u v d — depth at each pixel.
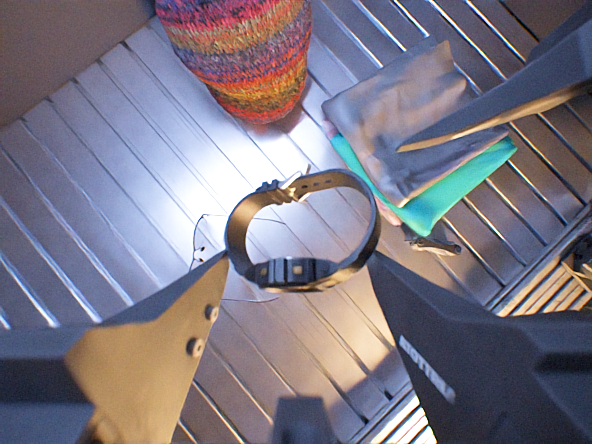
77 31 0.388
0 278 0.402
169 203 0.421
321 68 0.451
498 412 0.054
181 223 0.419
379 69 0.438
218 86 0.342
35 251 0.408
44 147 0.428
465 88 0.457
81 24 0.385
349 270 0.101
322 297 0.416
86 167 0.422
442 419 0.074
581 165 0.451
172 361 0.080
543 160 0.455
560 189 0.446
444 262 0.429
